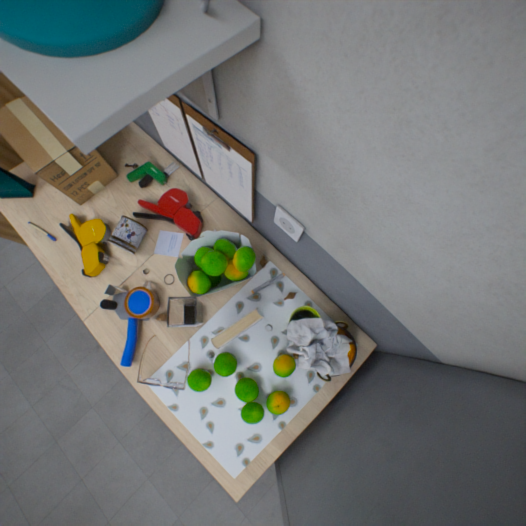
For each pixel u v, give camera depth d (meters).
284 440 0.650
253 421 0.611
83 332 1.570
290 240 0.655
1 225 1.059
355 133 0.253
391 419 0.475
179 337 0.719
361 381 0.702
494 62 0.144
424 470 0.345
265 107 0.327
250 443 0.646
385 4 0.159
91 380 1.494
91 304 0.737
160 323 0.728
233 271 0.647
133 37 0.209
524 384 0.331
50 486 1.345
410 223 0.289
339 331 0.689
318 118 0.275
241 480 0.622
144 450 1.397
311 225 0.502
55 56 0.203
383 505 0.353
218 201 0.831
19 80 0.196
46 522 1.307
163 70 0.202
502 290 0.251
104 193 0.837
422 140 0.203
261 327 0.729
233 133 0.448
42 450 1.388
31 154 0.646
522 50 0.135
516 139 0.159
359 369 0.775
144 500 1.331
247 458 0.635
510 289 0.243
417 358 0.567
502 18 0.133
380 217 0.325
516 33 0.133
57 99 0.192
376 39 0.174
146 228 0.749
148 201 0.829
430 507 0.308
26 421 1.426
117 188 0.842
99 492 1.338
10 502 1.329
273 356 0.709
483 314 0.298
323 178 0.358
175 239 0.794
